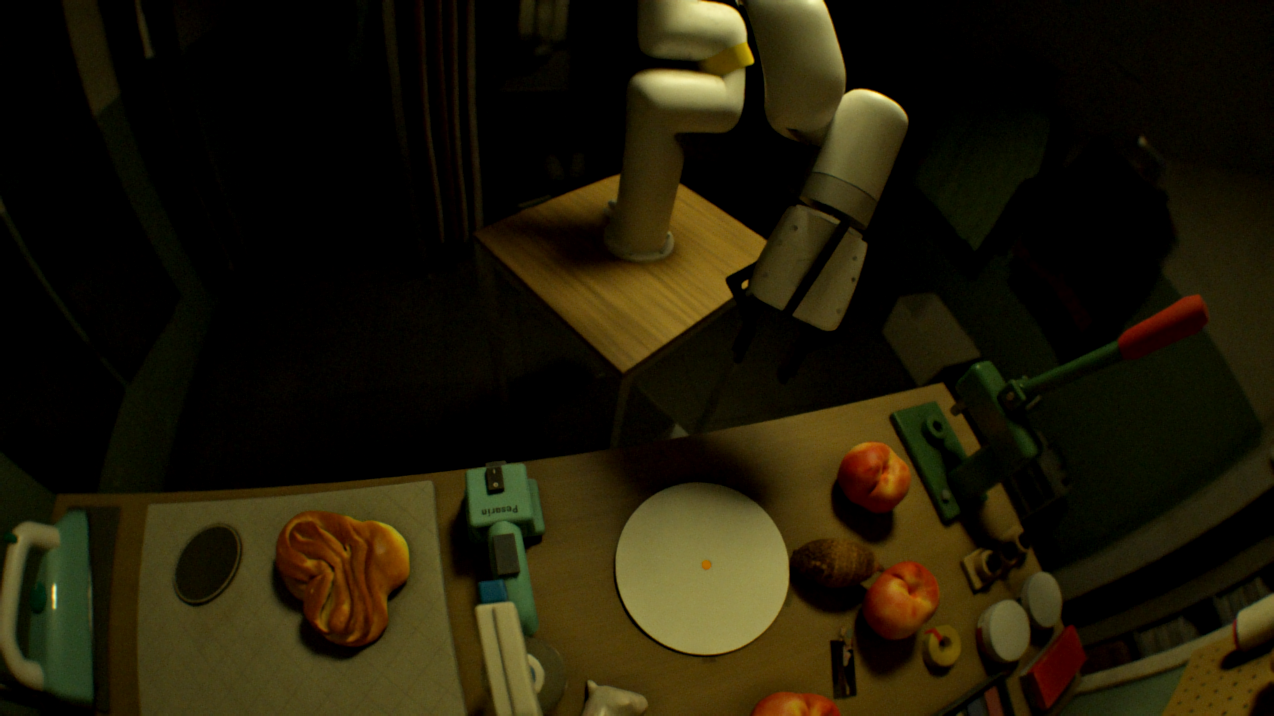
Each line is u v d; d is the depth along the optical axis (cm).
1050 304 136.1
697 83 57.8
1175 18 56.9
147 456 95.0
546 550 47.3
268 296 167.6
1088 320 113.8
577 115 251.1
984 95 136.0
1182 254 84.9
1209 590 56.5
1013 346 165.8
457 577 43.6
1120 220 93.0
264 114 180.4
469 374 162.2
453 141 136.4
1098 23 88.4
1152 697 23.2
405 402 150.5
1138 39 75.5
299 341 157.0
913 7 172.7
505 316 181.7
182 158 99.1
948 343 200.4
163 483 101.2
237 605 33.8
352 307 171.9
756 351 190.9
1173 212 85.3
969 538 54.5
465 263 197.0
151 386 102.1
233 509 40.0
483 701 36.2
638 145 63.4
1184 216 81.2
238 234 138.2
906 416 64.7
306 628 35.0
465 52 124.3
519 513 42.8
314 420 138.7
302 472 126.5
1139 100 85.5
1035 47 120.0
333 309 169.6
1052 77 117.7
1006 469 47.9
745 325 47.4
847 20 220.1
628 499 52.6
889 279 237.7
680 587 46.4
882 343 207.8
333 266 184.5
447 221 162.5
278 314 162.9
